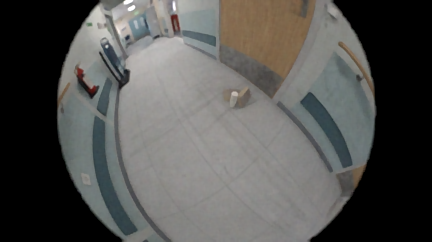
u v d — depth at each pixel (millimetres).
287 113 850
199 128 813
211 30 1023
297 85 612
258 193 508
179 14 1232
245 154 689
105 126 561
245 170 621
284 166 599
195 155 693
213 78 1151
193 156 688
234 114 881
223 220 394
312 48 326
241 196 510
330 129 412
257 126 811
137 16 2771
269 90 929
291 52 498
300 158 608
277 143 716
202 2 708
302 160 593
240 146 725
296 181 498
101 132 456
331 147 416
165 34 2749
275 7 315
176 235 253
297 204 353
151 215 344
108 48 679
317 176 449
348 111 209
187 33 1505
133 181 505
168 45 2041
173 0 3360
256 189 529
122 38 3223
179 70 1281
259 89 1051
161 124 832
